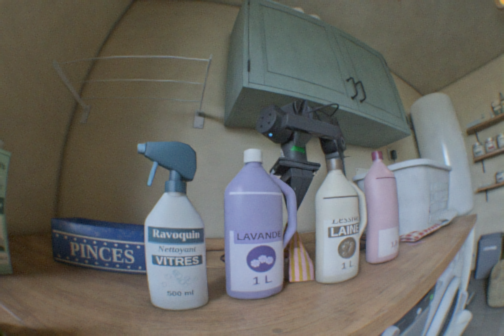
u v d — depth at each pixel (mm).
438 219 543
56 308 93
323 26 832
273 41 663
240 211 299
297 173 407
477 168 1178
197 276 238
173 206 251
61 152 546
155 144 261
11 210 215
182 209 255
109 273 285
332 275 307
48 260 209
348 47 857
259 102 657
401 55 1350
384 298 195
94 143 631
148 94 757
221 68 907
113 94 699
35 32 187
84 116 627
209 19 972
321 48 757
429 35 963
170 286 213
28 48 190
